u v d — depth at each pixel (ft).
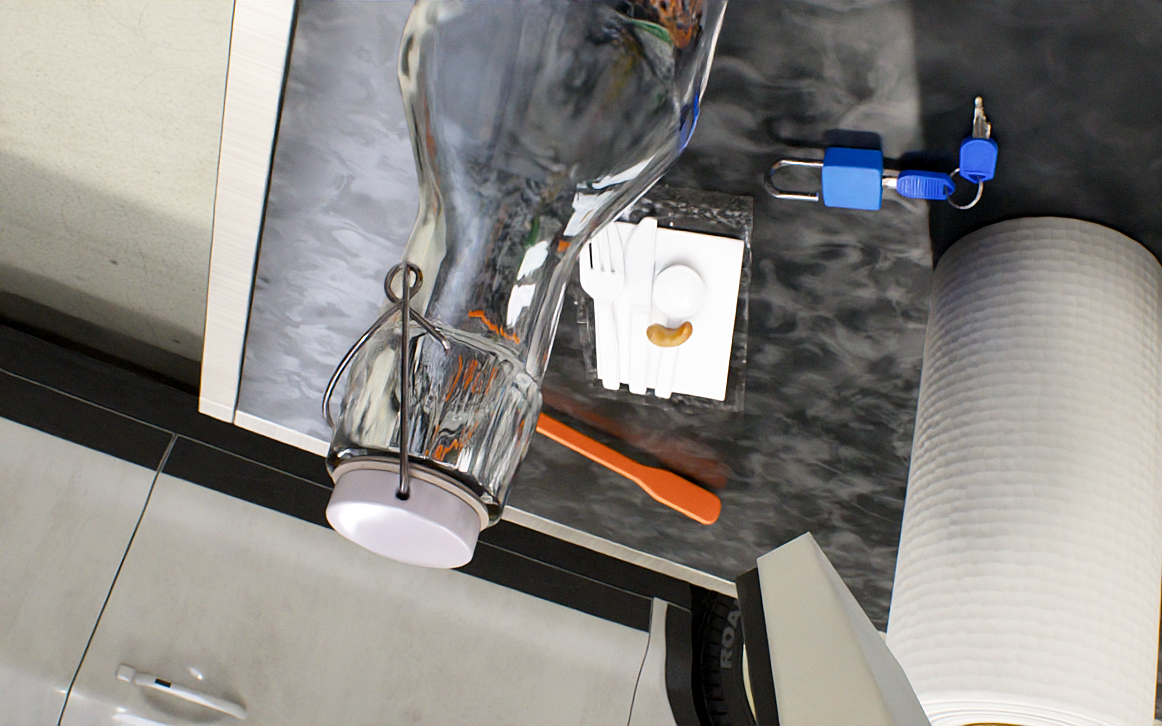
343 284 2.613
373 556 8.456
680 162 2.031
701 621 9.276
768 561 0.271
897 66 1.738
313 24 1.944
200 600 8.021
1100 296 1.836
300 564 8.338
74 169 7.748
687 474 2.999
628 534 3.397
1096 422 1.736
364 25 1.921
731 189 2.059
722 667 8.828
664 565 3.530
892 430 2.600
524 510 3.423
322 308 2.722
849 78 1.781
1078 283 1.845
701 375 2.573
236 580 8.164
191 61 6.556
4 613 7.582
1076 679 1.558
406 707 8.122
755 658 0.251
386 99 2.064
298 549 8.351
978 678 1.584
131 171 7.617
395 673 8.209
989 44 1.661
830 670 0.231
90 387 8.490
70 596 7.770
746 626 0.260
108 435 8.287
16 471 8.035
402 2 1.859
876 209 1.953
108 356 10.085
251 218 2.476
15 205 8.318
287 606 8.192
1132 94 1.669
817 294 2.253
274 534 8.331
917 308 2.216
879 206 1.946
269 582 8.231
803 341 2.394
